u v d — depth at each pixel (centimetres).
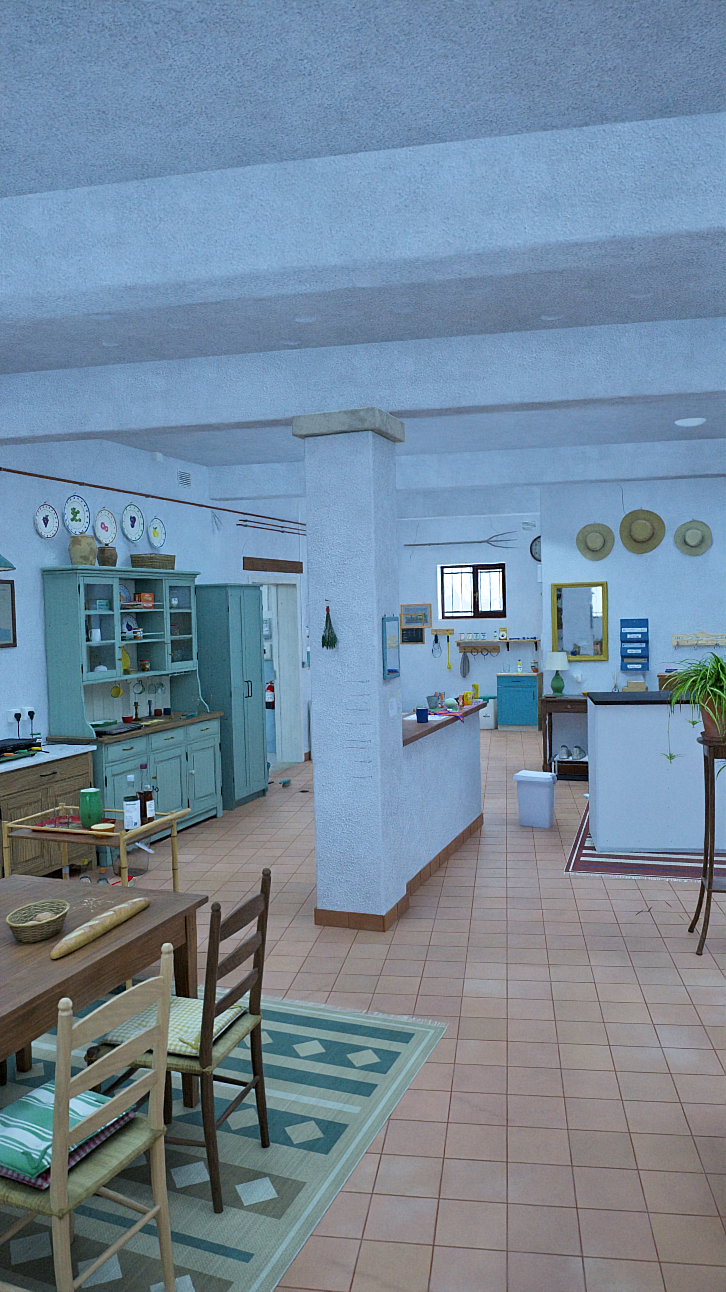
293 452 782.2
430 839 586.8
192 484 821.7
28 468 622.3
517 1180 270.2
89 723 672.6
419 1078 331.7
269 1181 272.5
